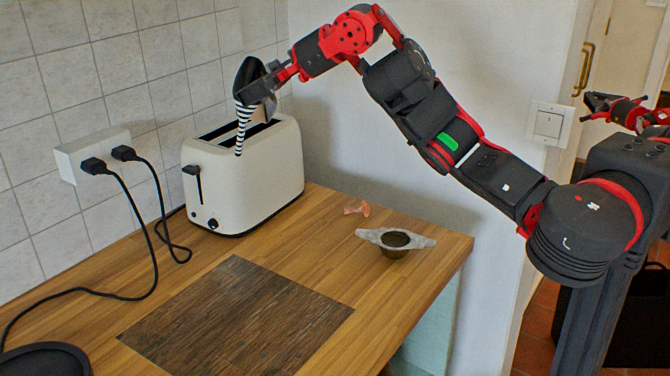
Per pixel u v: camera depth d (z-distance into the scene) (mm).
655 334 1882
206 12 1133
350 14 669
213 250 1077
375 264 1035
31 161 910
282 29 1362
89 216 1035
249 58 765
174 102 1129
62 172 953
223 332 878
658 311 1828
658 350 1921
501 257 1308
